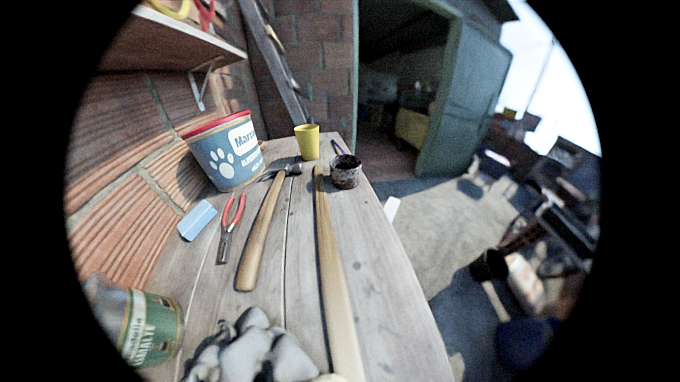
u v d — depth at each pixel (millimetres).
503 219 935
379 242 192
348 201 264
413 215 1193
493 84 633
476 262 627
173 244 166
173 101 180
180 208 232
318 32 527
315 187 289
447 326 430
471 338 308
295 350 72
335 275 151
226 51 193
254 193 293
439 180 1613
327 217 225
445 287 637
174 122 199
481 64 543
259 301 125
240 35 388
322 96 882
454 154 1370
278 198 277
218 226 216
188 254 158
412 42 1421
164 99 150
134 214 101
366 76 3711
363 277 153
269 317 111
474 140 1183
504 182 1510
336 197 274
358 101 4388
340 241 198
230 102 464
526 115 950
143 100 96
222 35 269
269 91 778
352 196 274
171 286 104
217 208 255
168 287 101
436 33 900
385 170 1827
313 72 737
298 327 105
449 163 1482
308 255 181
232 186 293
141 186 122
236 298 122
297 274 159
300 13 412
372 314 115
